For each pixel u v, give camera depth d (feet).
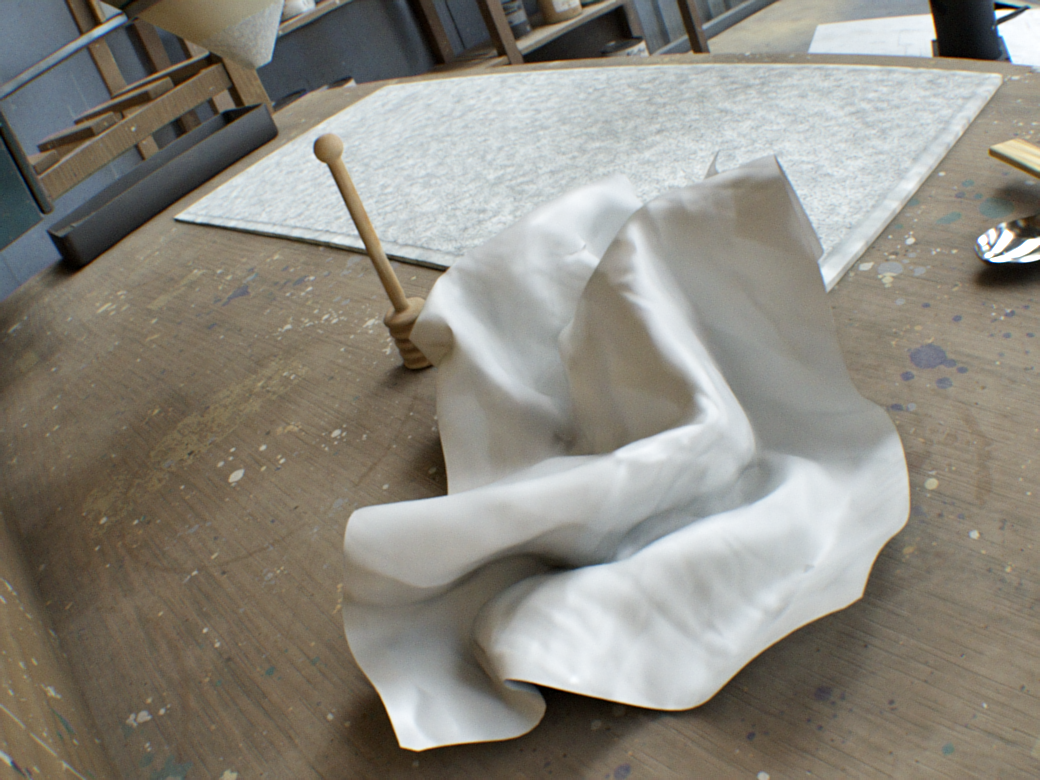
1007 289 0.879
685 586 0.650
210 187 2.803
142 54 6.941
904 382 0.829
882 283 0.979
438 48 8.896
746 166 0.747
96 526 1.186
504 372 0.937
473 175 1.760
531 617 0.625
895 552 0.669
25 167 1.804
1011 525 0.635
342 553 0.935
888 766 0.519
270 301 1.642
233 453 1.207
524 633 0.614
